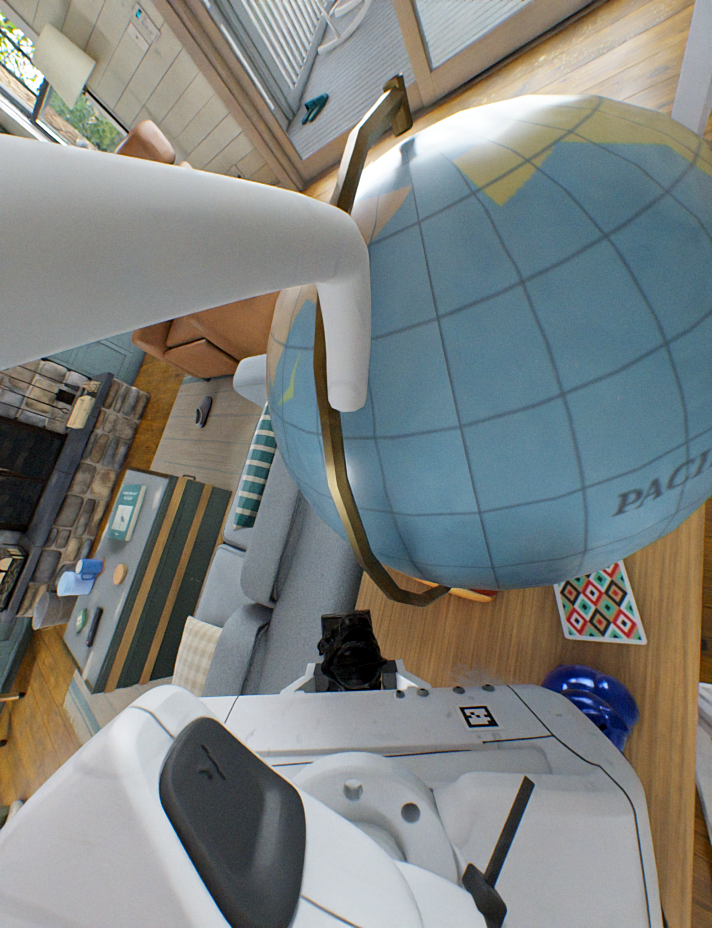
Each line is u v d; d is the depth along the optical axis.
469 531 0.137
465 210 0.111
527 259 0.103
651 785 0.279
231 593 1.130
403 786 0.100
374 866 0.060
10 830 0.054
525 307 0.104
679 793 0.269
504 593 0.382
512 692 0.153
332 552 0.531
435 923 0.057
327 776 0.101
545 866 0.090
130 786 0.050
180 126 2.497
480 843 0.091
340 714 0.146
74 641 1.663
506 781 0.097
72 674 2.540
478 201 0.110
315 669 0.201
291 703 0.155
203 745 0.062
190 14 1.924
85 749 0.056
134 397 3.221
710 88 0.608
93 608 1.650
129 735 0.055
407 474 0.133
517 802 0.071
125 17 1.975
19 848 0.051
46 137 2.888
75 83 2.046
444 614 0.413
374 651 0.187
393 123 0.148
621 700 0.253
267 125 2.404
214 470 2.225
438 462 0.125
